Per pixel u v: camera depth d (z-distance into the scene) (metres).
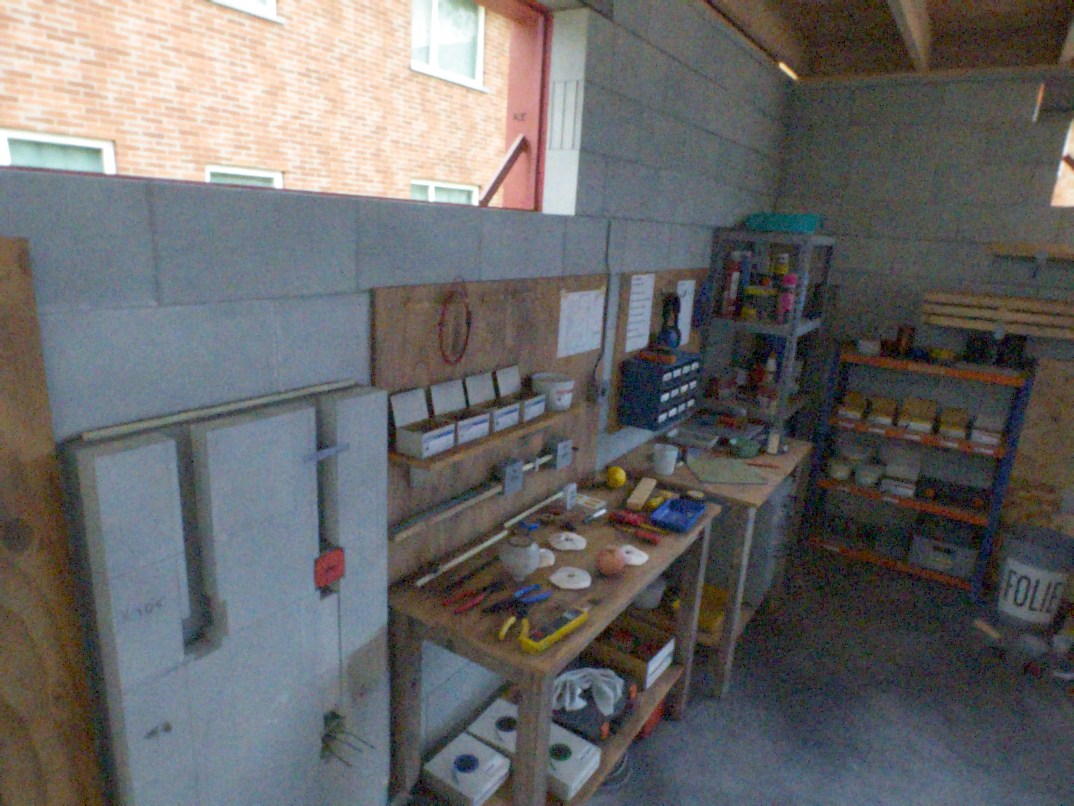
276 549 1.324
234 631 1.278
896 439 4.050
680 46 2.621
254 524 1.269
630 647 2.573
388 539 1.687
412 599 1.703
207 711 1.261
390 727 1.828
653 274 2.769
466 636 1.574
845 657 3.038
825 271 3.633
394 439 1.666
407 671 1.751
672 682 2.428
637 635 2.605
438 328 1.725
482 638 1.562
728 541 2.982
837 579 3.731
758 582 2.943
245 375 1.307
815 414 4.135
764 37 3.227
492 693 2.358
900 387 3.986
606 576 1.872
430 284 1.681
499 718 2.108
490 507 2.086
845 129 3.887
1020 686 2.908
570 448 2.348
